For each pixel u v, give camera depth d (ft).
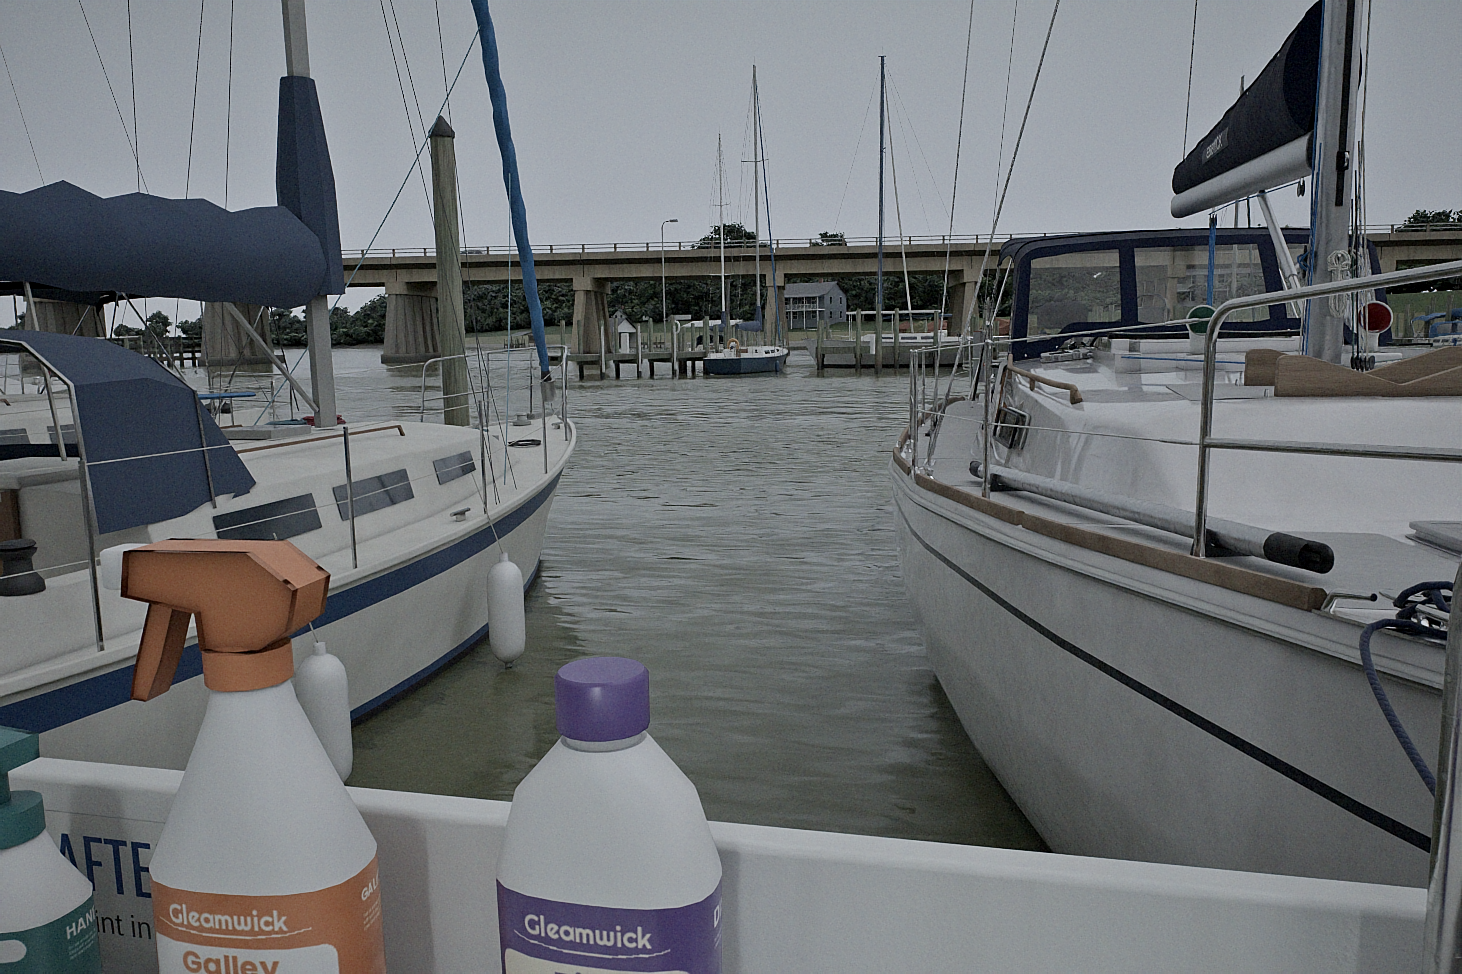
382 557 18.381
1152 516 10.099
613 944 1.243
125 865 1.791
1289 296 7.153
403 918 1.672
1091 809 10.111
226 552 1.342
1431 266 6.032
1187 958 1.386
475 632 22.899
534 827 1.264
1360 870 6.636
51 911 1.536
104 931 1.822
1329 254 15.507
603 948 1.247
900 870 1.464
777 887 1.511
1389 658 6.295
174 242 19.002
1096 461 13.755
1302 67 16.301
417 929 1.669
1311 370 13.049
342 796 1.432
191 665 14.000
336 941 1.379
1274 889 1.364
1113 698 9.347
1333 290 6.763
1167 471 12.455
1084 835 10.458
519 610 21.371
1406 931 1.317
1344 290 6.680
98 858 1.803
